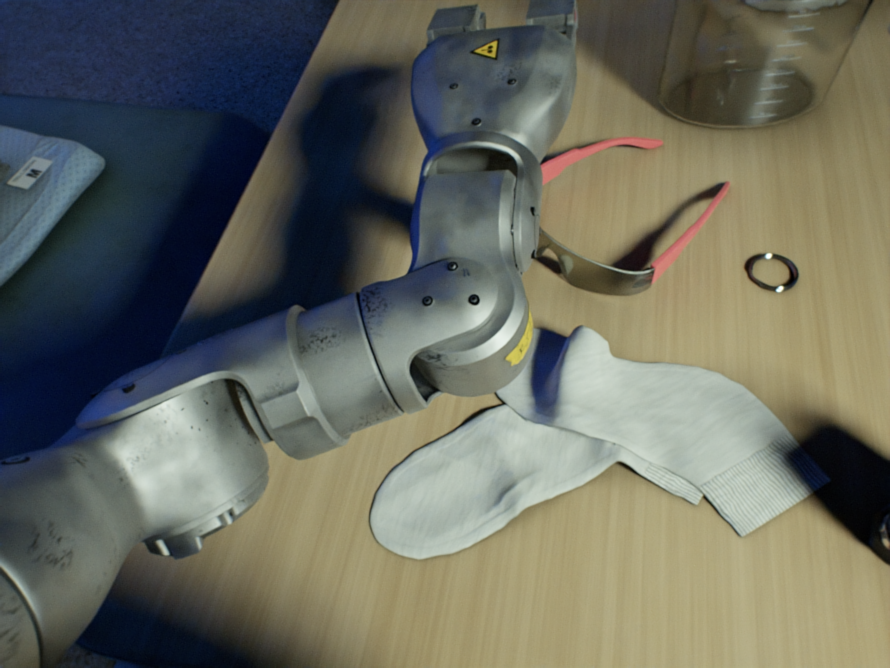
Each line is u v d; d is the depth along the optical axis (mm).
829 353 412
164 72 2109
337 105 574
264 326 285
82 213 838
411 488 379
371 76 593
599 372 395
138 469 264
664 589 343
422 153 534
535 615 340
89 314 749
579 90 564
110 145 906
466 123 327
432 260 293
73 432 276
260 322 292
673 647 328
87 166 841
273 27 2208
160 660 341
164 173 868
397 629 341
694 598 340
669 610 337
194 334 451
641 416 392
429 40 394
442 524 366
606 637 332
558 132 349
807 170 497
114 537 236
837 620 330
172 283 766
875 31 582
